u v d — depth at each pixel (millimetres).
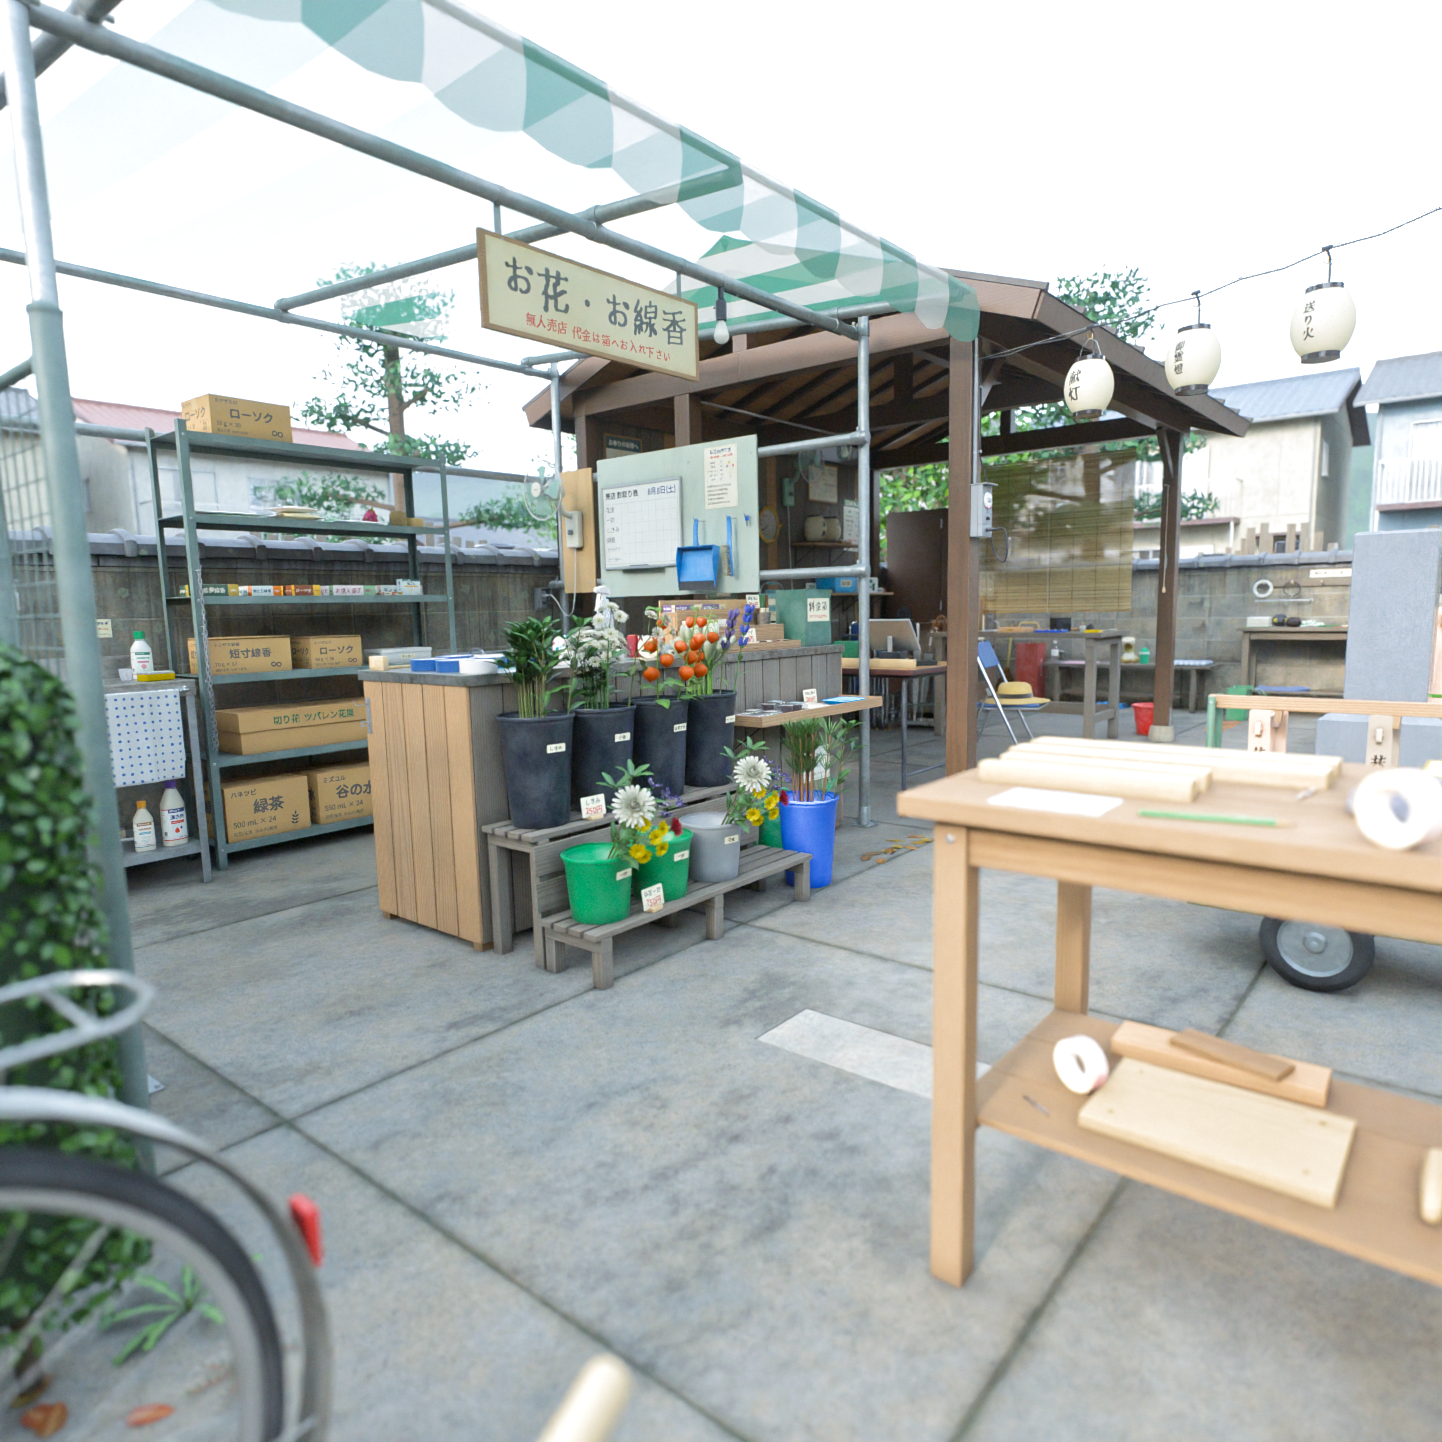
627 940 2964
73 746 1223
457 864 2898
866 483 4213
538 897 2689
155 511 3875
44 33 2026
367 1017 2440
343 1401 1250
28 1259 1138
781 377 4708
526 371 5310
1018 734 7318
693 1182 1709
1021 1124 1403
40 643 3701
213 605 4185
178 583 4069
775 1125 1891
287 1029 2379
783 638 4124
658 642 2850
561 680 3041
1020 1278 1449
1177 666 8437
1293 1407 1209
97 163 2722
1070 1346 1315
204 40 2056
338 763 4510
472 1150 1827
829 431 6383
